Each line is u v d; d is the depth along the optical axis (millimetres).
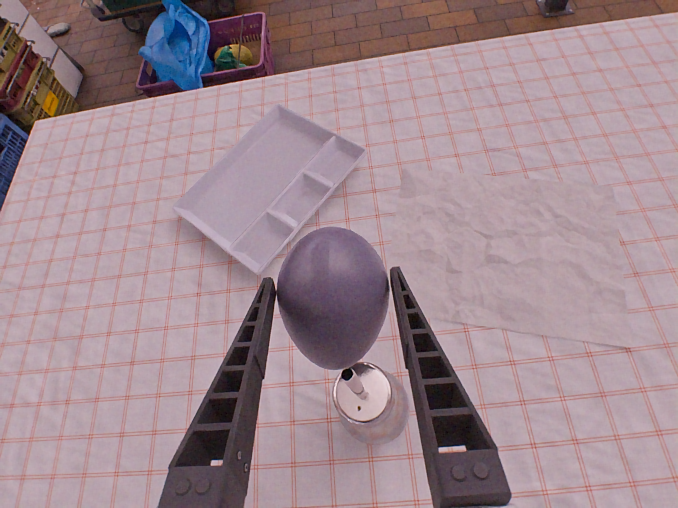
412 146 570
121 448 441
